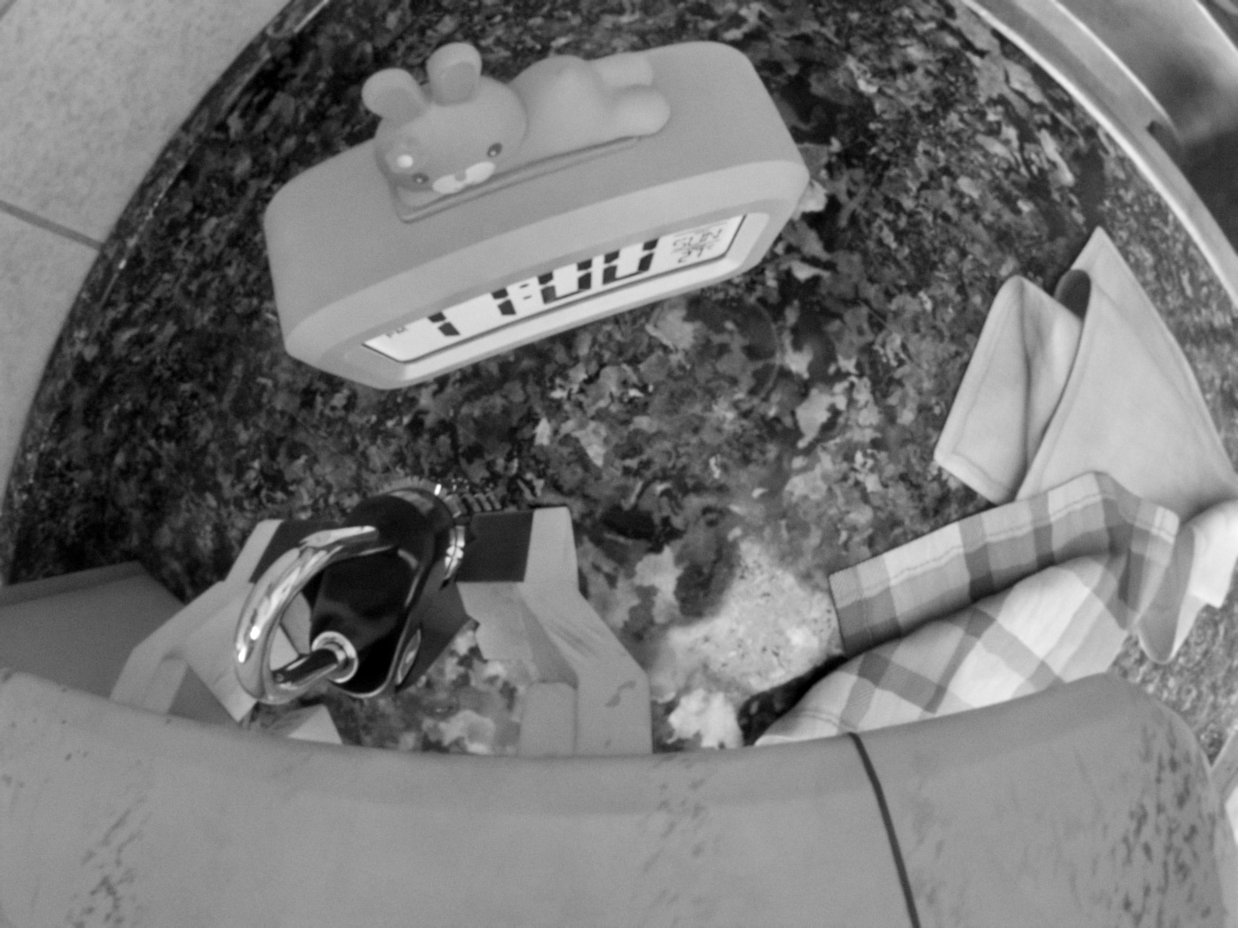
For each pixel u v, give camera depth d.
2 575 0.150
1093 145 0.187
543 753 0.058
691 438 0.193
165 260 0.168
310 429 0.196
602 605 0.195
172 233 0.163
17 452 0.149
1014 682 0.179
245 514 0.197
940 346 0.191
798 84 0.190
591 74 0.097
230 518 0.198
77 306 0.148
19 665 0.100
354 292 0.116
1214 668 0.188
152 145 0.142
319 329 0.120
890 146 0.190
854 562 0.193
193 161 0.150
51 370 0.148
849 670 0.185
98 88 0.102
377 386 0.172
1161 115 0.344
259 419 0.197
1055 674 0.173
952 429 0.190
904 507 0.192
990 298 0.190
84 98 0.100
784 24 0.190
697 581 0.194
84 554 0.200
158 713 0.054
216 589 0.080
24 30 0.058
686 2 0.191
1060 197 0.188
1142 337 0.185
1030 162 0.188
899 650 0.184
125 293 0.157
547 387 0.194
